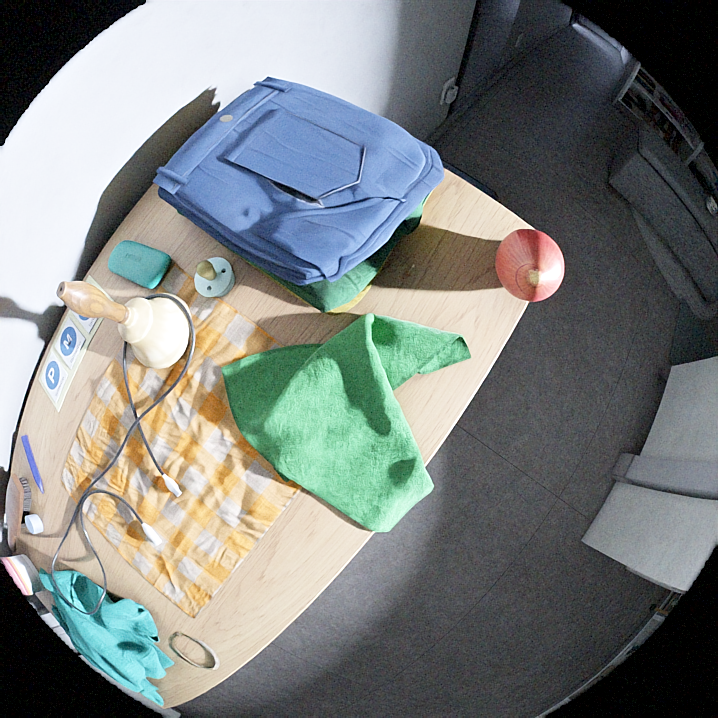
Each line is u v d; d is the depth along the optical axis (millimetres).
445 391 325
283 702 984
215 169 290
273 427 310
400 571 1107
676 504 680
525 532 1114
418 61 708
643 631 805
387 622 1072
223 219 283
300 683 1015
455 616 1068
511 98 1409
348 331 318
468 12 616
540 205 1302
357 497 310
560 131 1376
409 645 1050
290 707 976
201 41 252
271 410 306
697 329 1202
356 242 277
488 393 1195
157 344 306
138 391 328
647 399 1171
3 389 281
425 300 338
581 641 985
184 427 322
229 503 311
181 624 288
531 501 1132
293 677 1022
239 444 320
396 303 338
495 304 336
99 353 337
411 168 291
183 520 309
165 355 321
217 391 327
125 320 263
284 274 284
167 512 310
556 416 1176
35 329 316
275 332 336
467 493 1146
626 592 1018
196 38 241
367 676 1022
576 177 1329
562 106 1414
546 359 1207
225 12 229
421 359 318
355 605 1088
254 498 312
